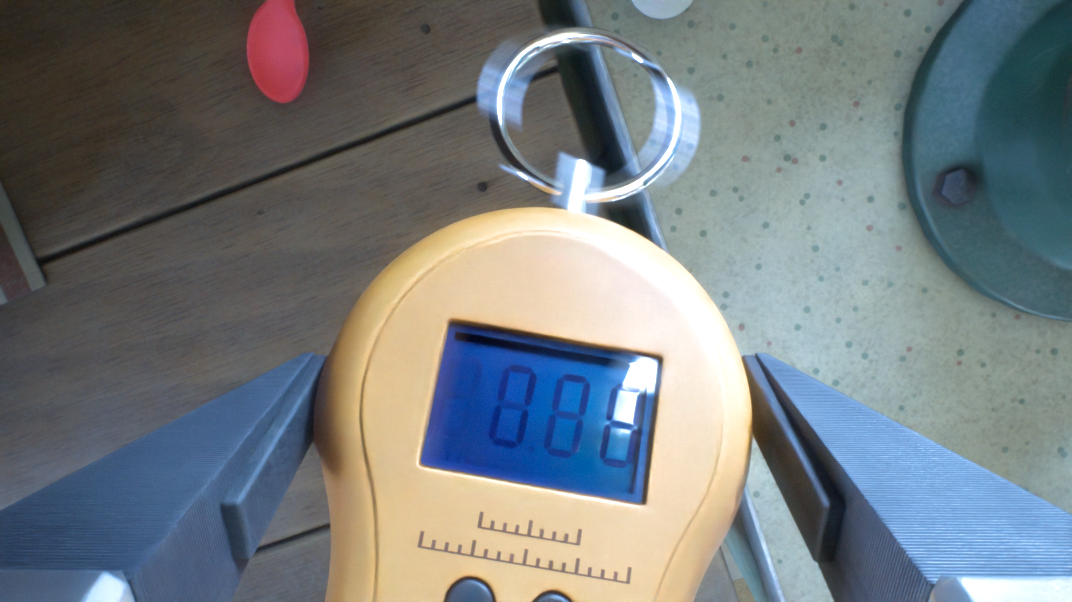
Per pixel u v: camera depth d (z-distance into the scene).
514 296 0.084
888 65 0.302
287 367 0.093
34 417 0.358
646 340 0.084
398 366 0.081
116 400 0.355
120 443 0.358
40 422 0.358
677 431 0.081
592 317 0.084
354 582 0.076
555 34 0.109
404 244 0.340
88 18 0.332
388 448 0.078
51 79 0.336
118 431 0.357
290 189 0.339
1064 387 0.317
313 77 0.331
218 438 0.075
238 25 0.330
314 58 0.330
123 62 0.334
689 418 0.082
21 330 0.352
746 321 0.318
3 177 0.343
